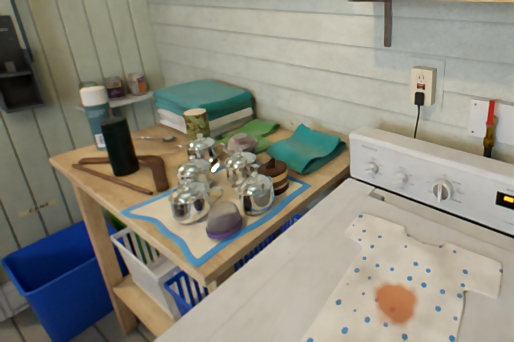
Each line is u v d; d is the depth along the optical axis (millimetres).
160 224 767
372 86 1052
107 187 907
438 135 969
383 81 1026
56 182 1453
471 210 767
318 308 534
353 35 1034
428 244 674
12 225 1349
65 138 1457
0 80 1254
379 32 982
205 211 778
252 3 1243
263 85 1348
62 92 1424
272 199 820
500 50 810
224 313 544
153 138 1201
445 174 779
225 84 1486
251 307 533
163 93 1260
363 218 748
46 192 1428
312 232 733
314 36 1121
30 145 1360
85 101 1054
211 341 480
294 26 1161
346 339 485
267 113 1380
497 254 655
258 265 641
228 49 1400
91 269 1297
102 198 859
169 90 1296
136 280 1223
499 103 851
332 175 992
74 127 1479
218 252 689
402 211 779
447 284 579
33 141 1366
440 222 775
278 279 587
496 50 815
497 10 789
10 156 1313
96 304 1340
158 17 1640
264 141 1198
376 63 1018
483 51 832
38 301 1169
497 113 847
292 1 1133
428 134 986
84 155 1079
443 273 602
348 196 867
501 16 786
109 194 876
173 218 757
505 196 710
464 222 777
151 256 1509
